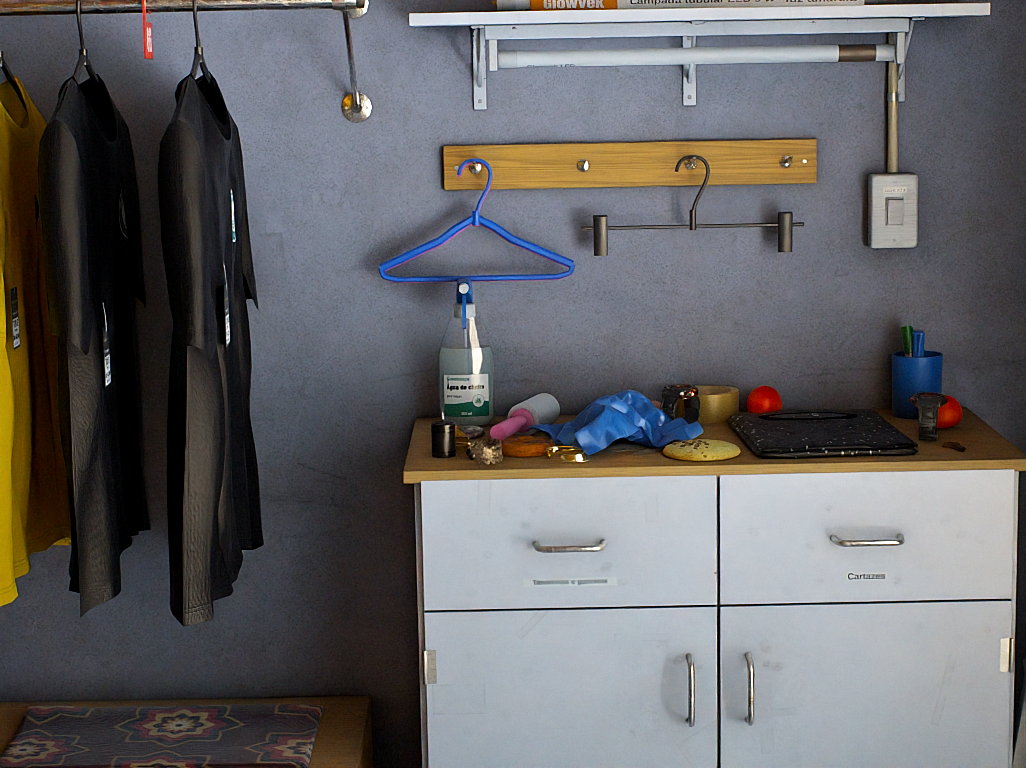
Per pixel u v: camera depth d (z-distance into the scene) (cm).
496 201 340.0
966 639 306.2
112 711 340.7
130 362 322.0
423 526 303.3
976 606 305.4
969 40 336.1
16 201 303.5
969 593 305.1
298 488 347.4
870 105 337.7
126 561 349.2
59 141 287.1
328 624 351.0
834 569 304.4
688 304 342.7
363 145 338.5
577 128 338.2
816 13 315.7
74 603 350.3
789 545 303.9
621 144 337.2
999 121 338.2
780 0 319.4
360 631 351.2
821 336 343.6
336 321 343.0
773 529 303.5
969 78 337.1
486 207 340.1
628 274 341.9
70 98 293.7
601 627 305.7
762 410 335.2
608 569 304.4
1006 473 302.3
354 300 342.5
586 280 342.0
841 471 302.3
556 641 306.0
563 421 339.0
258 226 340.5
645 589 304.8
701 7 319.5
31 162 313.6
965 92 337.4
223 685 352.6
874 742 308.6
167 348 343.6
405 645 351.6
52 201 286.6
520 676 306.8
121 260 318.4
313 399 345.0
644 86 337.1
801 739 308.5
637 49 323.3
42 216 287.4
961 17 335.5
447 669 306.6
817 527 303.5
